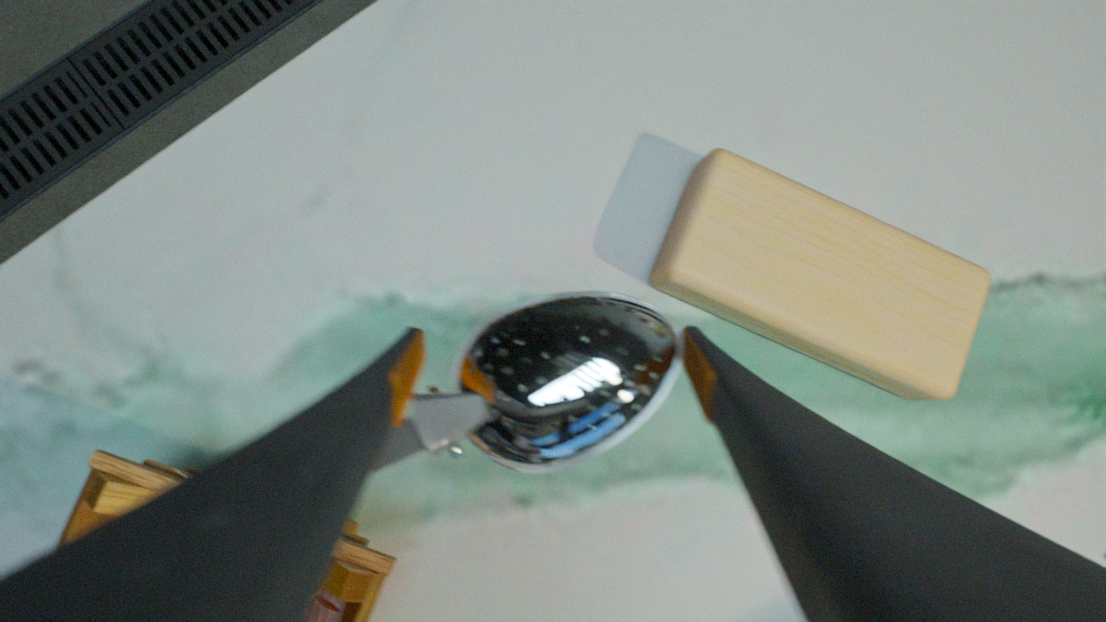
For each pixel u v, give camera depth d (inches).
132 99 50.85
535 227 16.03
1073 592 3.07
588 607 15.22
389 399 5.96
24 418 14.40
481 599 14.99
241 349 15.03
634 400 6.87
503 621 14.99
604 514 15.48
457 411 6.71
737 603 15.58
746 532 15.78
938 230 17.12
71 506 14.32
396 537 14.95
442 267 15.70
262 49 46.26
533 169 16.18
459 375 7.10
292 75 15.81
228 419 14.84
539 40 16.54
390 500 15.02
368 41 16.09
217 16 46.29
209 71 45.76
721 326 16.25
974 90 17.66
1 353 14.50
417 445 7.24
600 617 15.22
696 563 15.58
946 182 17.29
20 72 44.40
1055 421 16.90
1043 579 3.17
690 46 16.95
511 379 6.82
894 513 3.73
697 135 16.71
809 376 16.34
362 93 15.94
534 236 16.00
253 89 15.68
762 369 16.24
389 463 7.24
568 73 16.53
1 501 14.18
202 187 15.32
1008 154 17.57
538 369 6.80
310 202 15.54
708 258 14.74
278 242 15.37
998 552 3.37
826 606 3.56
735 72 17.00
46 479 14.32
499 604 15.02
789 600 15.71
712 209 14.87
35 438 14.39
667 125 16.65
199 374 14.88
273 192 15.48
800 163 16.92
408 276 15.59
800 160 16.93
